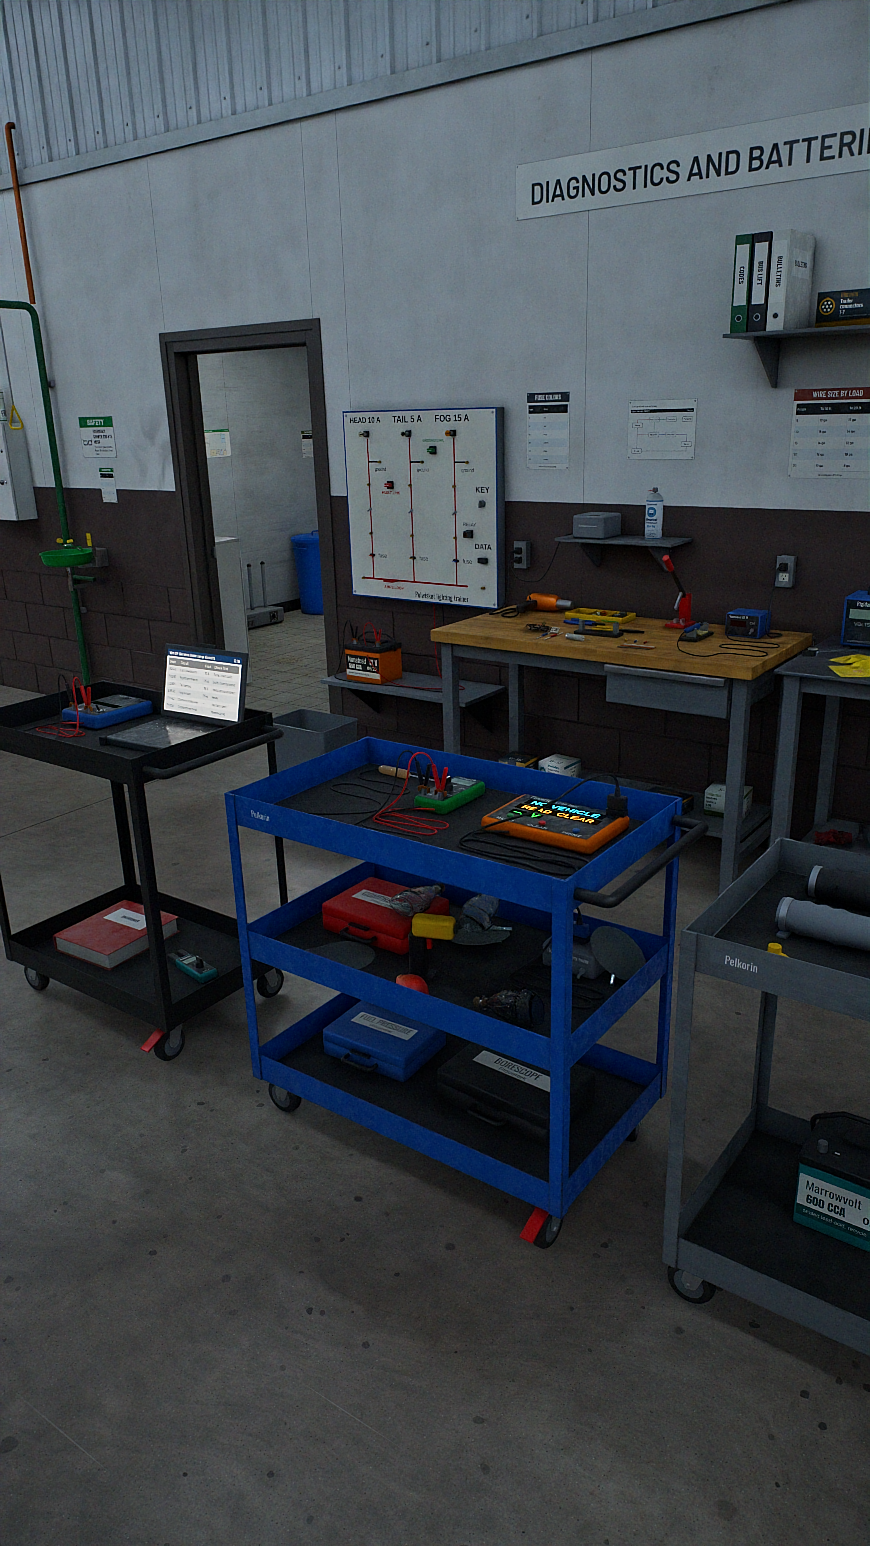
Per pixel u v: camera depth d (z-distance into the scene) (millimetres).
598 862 2036
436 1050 2754
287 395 9190
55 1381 2005
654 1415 1903
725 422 3887
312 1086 2565
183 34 4810
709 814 4077
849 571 3782
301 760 4816
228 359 8593
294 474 9428
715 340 3823
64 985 3406
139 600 6153
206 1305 2166
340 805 2535
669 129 3707
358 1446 1862
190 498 5676
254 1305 2163
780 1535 1696
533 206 4075
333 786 2665
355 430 4813
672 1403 1925
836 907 2045
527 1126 2415
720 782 4134
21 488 6380
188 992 3086
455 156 4206
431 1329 2094
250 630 8895
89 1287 2220
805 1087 2795
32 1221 2407
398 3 4160
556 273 4101
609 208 3909
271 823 2371
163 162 5097
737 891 2023
